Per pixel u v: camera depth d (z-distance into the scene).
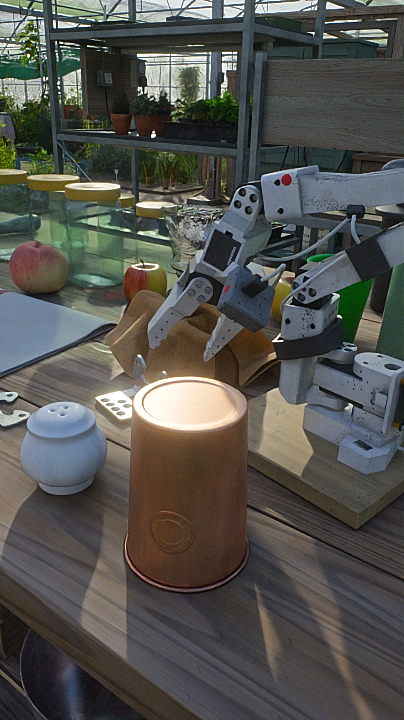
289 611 0.339
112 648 0.312
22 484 0.442
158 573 0.349
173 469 0.319
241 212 0.442
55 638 0.346
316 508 0.426
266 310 0.417
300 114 2.039
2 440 0.497
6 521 0.403
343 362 0.465
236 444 0.327
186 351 0.600
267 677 0.299
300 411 0.525
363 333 0.762
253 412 0.520
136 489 0.342
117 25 2.344
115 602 0.341
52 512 0.413
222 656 0.310
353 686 0.296
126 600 0.342
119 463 0.471
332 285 0.429
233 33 2.335
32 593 0.346
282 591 0.353
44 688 0.937
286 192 0.419
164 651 0.311
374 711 0.284
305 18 6.216
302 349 0.456
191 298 0.485
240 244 0.445
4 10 10.639
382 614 0.339
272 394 0.554
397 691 0.294
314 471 0.439
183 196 7.730
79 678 0.993
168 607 0.339
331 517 0.418
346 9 5.916
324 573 0.367
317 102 1.989
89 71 2.789
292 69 2.005
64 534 0.392
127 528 0.400
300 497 0.438
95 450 0.423
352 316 0.679
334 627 0.329
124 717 0.940
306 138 2.054
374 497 0.412
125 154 8.612
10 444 0.492
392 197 0.388
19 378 0.608
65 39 2.543
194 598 0.345
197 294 0.483
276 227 2.678
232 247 0.449
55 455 0.408
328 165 3.837
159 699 0.296
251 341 0.645
